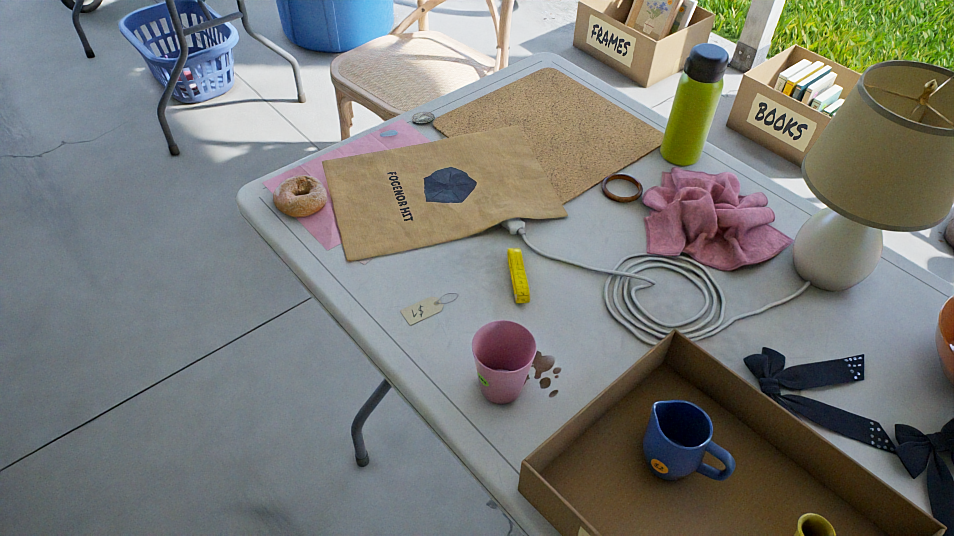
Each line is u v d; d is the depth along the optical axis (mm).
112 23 3001
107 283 1989
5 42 2878
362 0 2729
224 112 2569
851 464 764
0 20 3001
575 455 834
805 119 2305
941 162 803
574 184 1179
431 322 976
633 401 887
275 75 2745
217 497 1562
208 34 2734
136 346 1840
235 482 1587
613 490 805
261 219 1113
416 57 1944
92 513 1531
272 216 1118
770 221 1103
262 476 1598
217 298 1958
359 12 2756
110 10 3079
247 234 2135
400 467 1619
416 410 905
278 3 2809
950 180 824
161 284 1990
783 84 2380
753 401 834
